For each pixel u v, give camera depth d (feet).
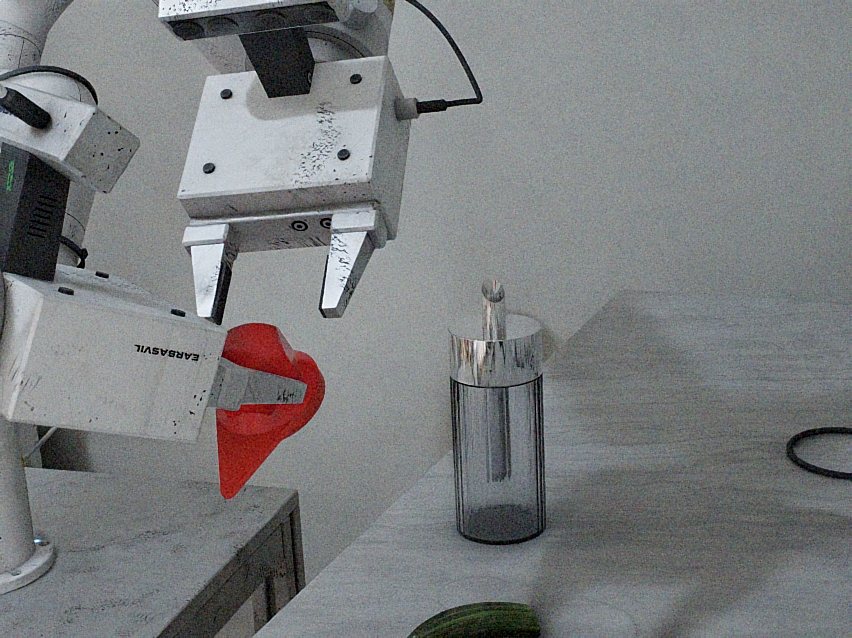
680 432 3.557
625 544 2.935
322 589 2.799
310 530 6.460
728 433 3.535
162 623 3.378
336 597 2.762
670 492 3.189
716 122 5.169
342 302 2.093
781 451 3.400
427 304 5.876
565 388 3.936
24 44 3.546
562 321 5.647
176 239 6.303
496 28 5.411
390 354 6.019
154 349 1.747
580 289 5.576
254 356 1.975
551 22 5.316
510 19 5.378
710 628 2.572
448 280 5.804
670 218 5.344
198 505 4.073
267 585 4.158
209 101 2.310
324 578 2.846
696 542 2.928
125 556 3.757
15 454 3.615
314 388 2.035
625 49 5.230
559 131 5.426
